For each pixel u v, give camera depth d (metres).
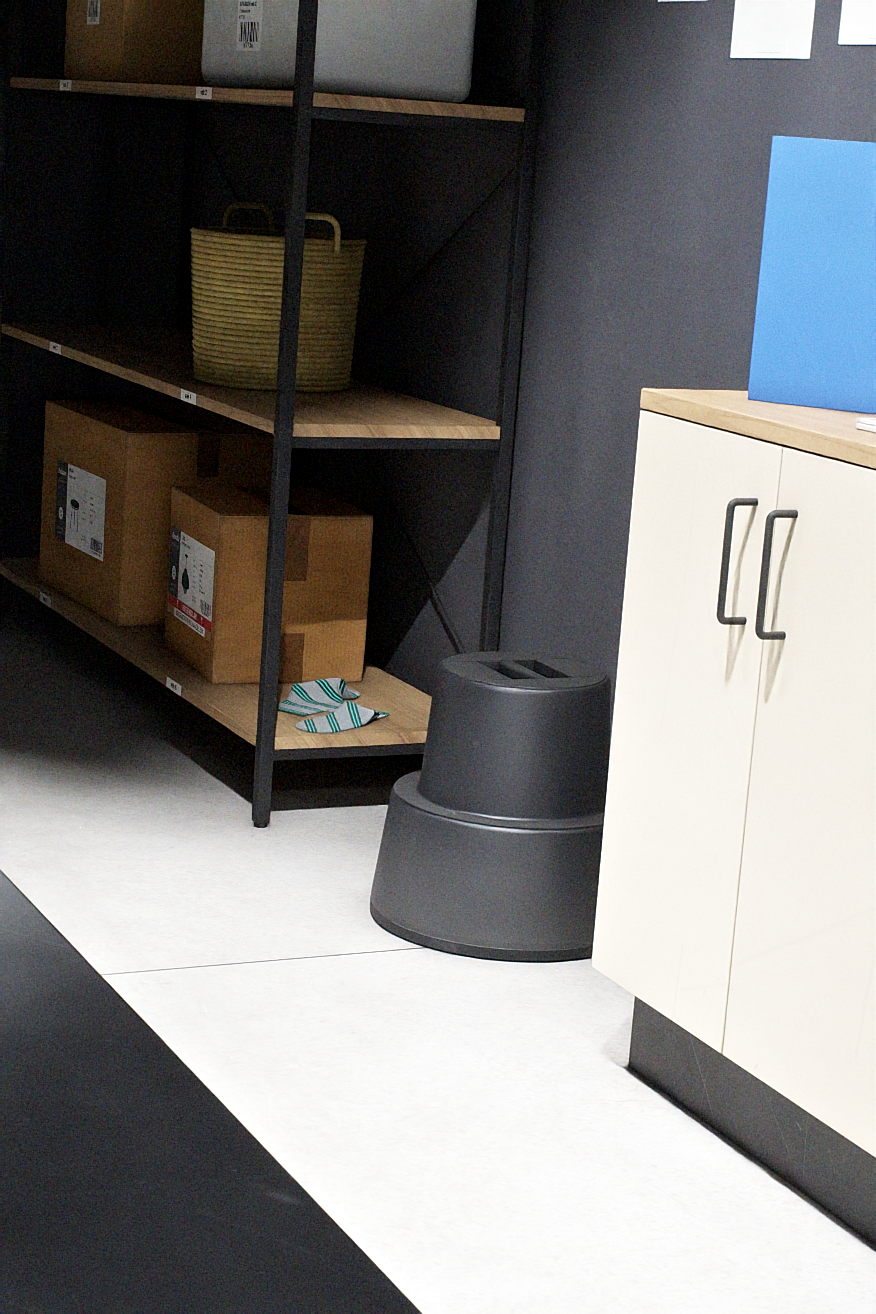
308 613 4.711
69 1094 0.727
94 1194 0.661
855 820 2.747
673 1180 2.985
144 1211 0.653
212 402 4.463
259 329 4.625
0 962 0.833
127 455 5.057
